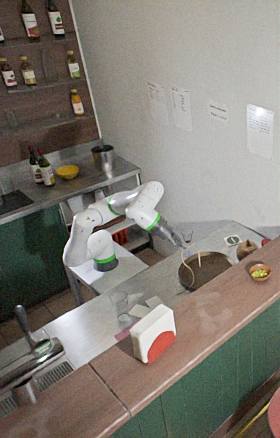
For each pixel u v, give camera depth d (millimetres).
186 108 2840
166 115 3041
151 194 2062
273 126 2338
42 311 3422
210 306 1932
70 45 3442
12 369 1454
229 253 2613
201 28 2446
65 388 1589
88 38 3390
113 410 1514
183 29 2558
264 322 2443
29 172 3521
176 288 2348
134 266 2790
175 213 3536
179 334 1797
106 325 2127
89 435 1441
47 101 3465
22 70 3137
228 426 2561
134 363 1677
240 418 2644
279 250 2287
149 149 3415
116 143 3781
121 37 3058
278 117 2290
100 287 2622
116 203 2272
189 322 1852
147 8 2722
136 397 1555
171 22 2611
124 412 1508
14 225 3045
